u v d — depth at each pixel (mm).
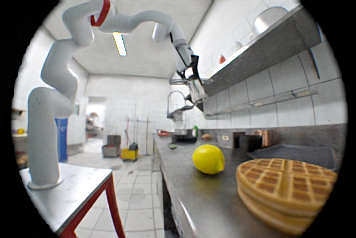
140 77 3275
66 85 218
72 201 121
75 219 95
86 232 355
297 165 105
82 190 172
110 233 440
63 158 1353
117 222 286
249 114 617
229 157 330
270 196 62
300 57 253
